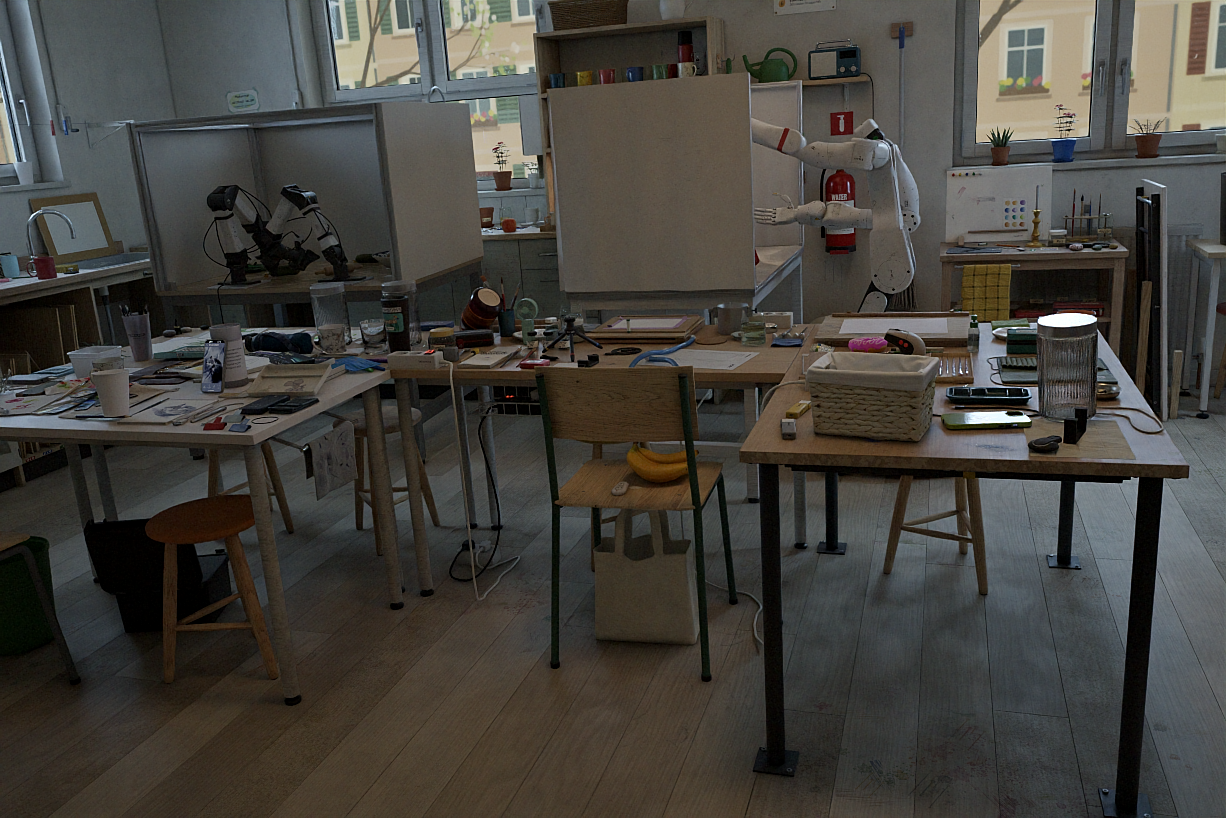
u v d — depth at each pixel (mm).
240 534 3849
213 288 4555
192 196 4854
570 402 2548
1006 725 2345
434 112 4582
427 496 3746
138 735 2549
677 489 2681
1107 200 4822
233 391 2847
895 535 3106
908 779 2180
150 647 3005
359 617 3104
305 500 4174
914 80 4935
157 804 2270
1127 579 3009
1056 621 2796
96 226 5619
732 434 4660
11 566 2936
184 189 4799
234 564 2715
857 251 5233
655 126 3520
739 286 3584
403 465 4540
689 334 3121
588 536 3603
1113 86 4810
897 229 3845
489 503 3699
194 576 2992
